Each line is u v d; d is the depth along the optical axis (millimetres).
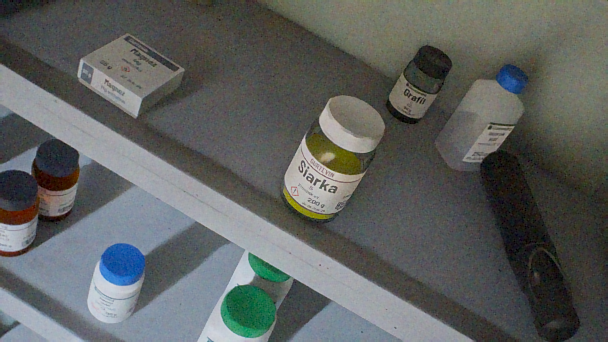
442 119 881
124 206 1023
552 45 815
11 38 655
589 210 868
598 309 722
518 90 740
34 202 837
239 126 700
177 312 926
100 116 627
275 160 683
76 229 956
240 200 622
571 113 856
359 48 910
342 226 652
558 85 841
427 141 827
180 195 607
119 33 733
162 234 1014
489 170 769
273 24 883
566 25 795
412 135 823
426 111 835
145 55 673
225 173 640
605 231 847
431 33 862
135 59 661
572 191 886
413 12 855
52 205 916
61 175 885
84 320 858
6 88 608
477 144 772
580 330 684
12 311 838
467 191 783
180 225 1042
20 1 703
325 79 835
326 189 603
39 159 871
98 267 831
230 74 761
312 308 1029
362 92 848
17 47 649
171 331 900
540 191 851
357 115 588
